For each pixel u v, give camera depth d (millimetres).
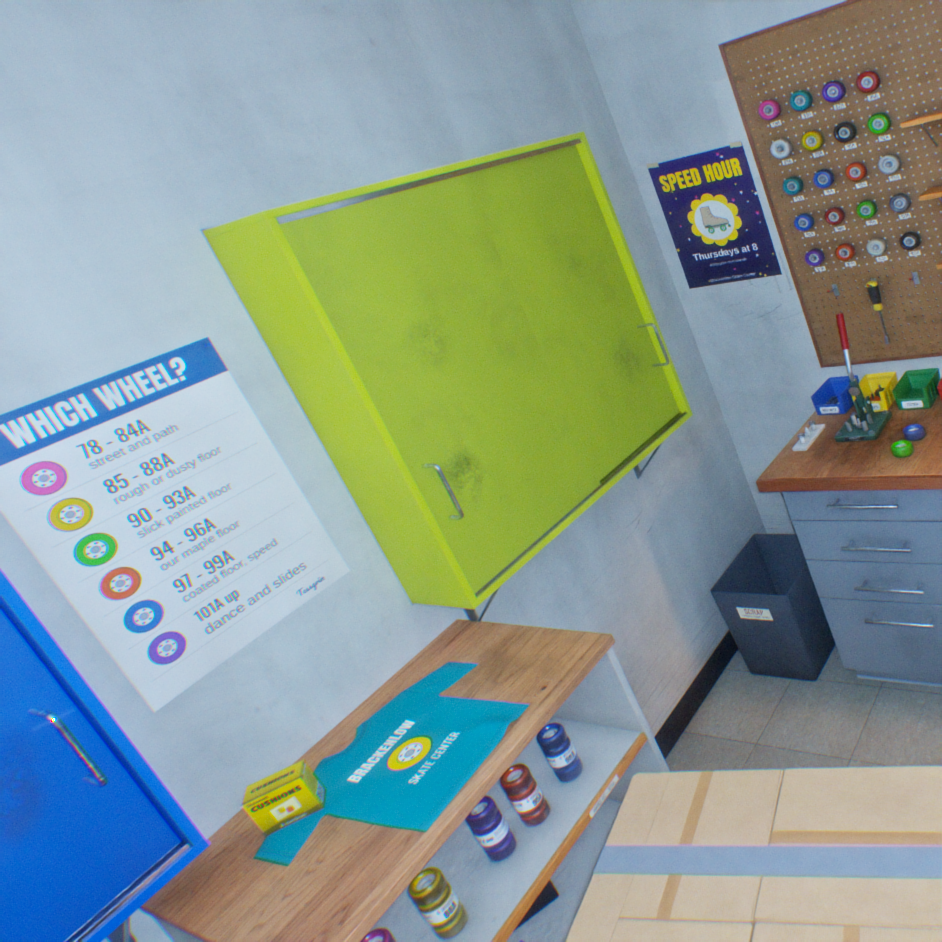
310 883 1291
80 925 1158
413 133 2021
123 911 1179
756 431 3058
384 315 1670
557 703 1567
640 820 1284
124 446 1419
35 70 1374
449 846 1637
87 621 1346
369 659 1764
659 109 2631
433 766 1472
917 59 2207
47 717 1110
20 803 1118
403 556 1793
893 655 2472
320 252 1566
